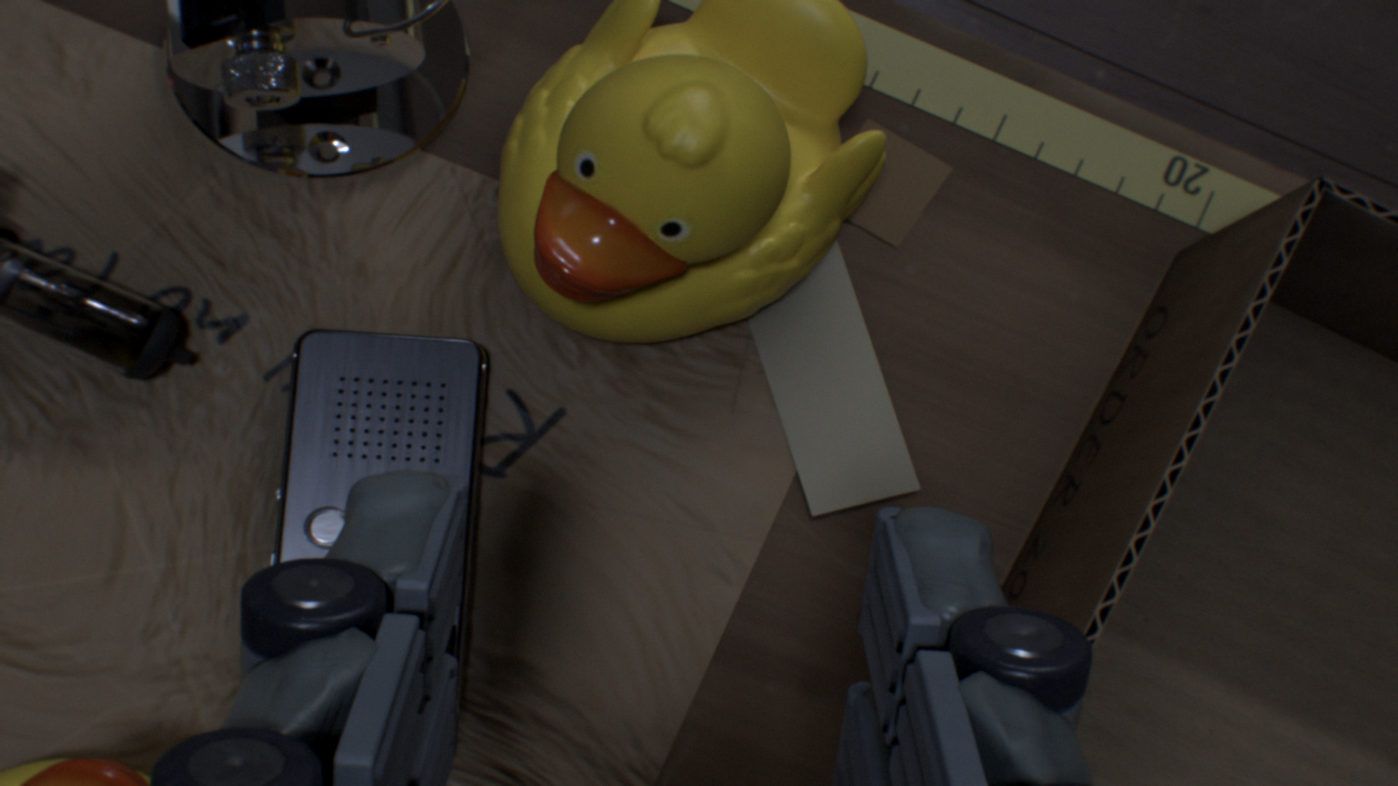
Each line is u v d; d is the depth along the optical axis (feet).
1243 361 1.426
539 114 1.290
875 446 1.383
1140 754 1.363
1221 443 1.412
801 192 1.292
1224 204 1.457
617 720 1.324
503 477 1.342
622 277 1.180
